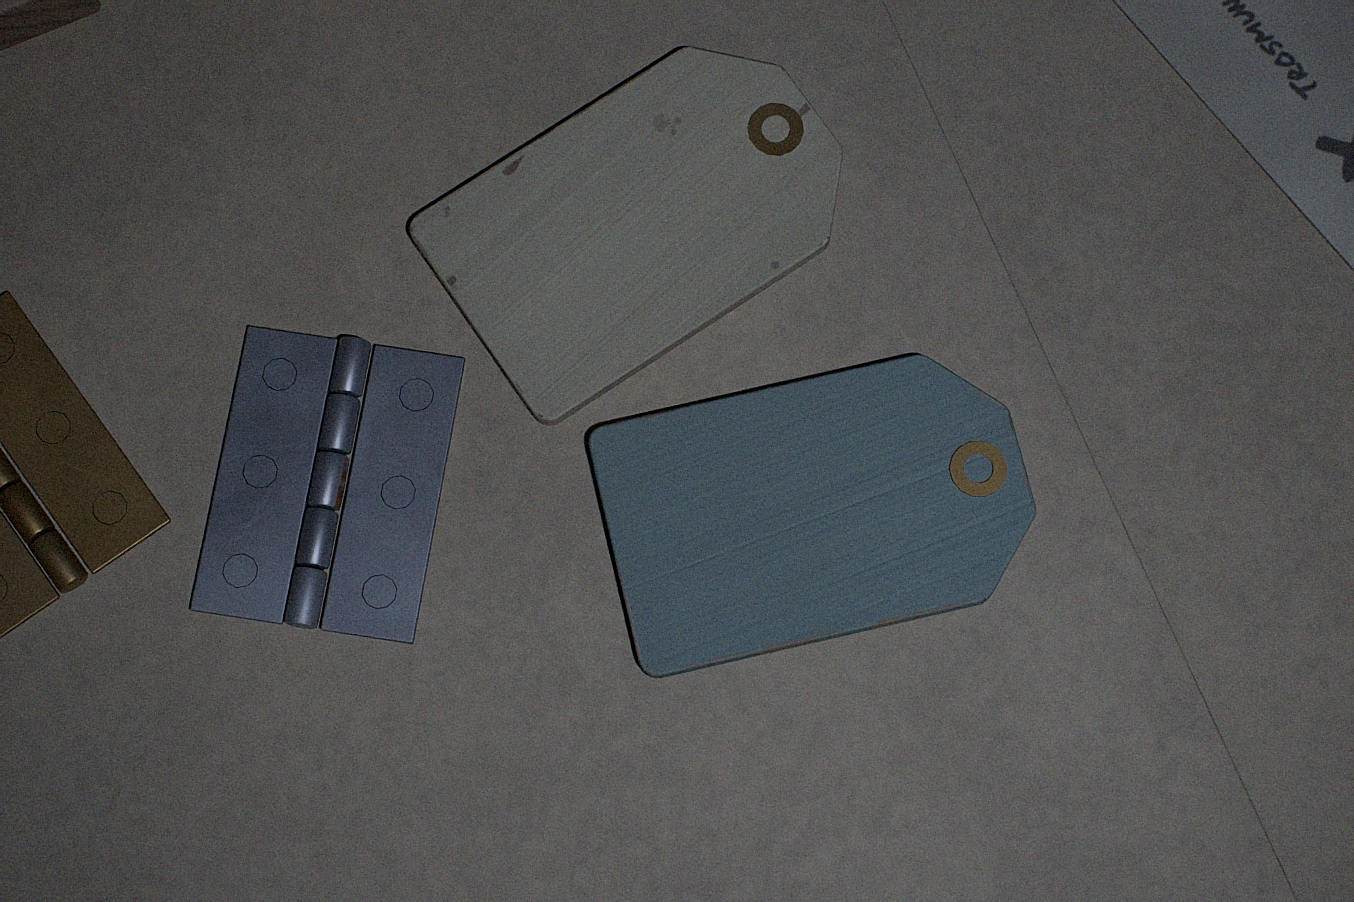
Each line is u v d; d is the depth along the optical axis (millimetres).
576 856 533
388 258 563
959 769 537
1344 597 572
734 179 561
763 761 537
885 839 534
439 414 552
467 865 532
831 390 550
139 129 570
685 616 538
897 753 538
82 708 540
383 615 542
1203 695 567
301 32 575
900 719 540
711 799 536
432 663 542
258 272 562
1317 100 597
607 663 542
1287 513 576
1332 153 594
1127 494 577
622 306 554
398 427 551
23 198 566
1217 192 594
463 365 554
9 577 544
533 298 554
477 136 569
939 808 535
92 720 539
